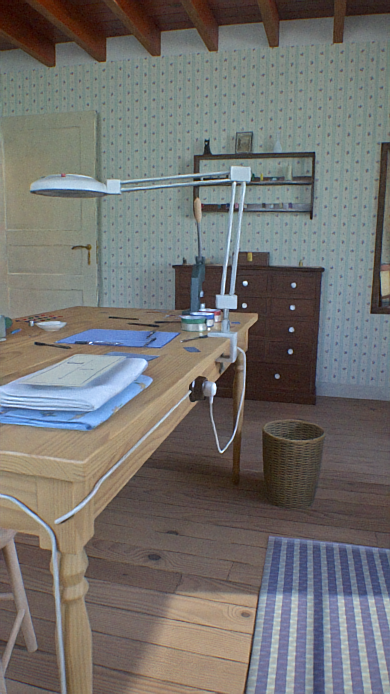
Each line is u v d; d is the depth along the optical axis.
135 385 0.858
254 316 2.002
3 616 1.347
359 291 3.446
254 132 3.433
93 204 3.648
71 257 3.760
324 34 3.208
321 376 3.615
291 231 3.490
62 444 0.631
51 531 0.644
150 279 3.810
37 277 3.848
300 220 3.461
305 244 3.481
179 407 1.126
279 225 3.503
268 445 1.967
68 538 0.646
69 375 0.767
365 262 3.403
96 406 0.679
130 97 3.602
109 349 1.265
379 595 1.451
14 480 0.658
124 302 3.895
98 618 1.355
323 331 3.555
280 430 2.140
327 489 2.153
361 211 3.351
